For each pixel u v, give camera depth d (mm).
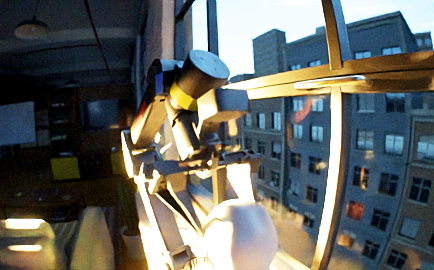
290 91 363
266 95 430
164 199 224
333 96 277
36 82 5010
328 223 294
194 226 204
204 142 240
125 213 1403
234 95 195
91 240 863
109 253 1100
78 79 7813
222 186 731
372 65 213
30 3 1726
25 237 517
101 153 3531
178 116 268
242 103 199
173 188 196
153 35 1375
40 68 4851
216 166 242
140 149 471
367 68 221
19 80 3867
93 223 1034
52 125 3259
